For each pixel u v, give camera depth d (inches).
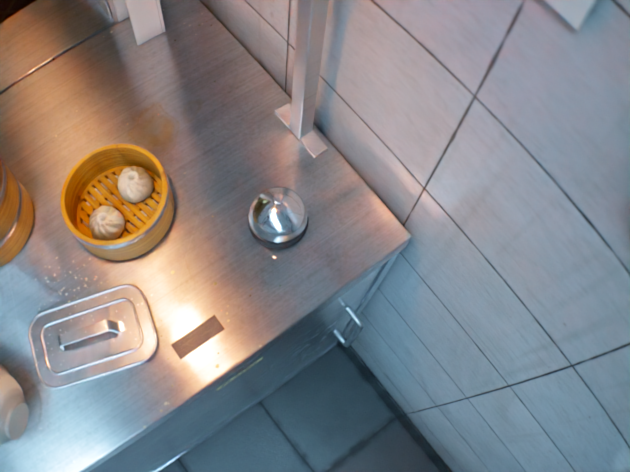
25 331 25.62
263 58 34.18
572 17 12.83
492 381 32.72
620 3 11.48
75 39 33.14
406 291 36.65
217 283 27.46
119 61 32.67
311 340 39.65
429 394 45.40
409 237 29.17
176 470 55.88
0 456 22.79
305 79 25.82
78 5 34.48
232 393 35.68
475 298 28.72
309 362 54.53
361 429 59.17
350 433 58.92
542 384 27.22
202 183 29.60
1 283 26.49
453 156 23.11
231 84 32.35
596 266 18.69
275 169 30.22
